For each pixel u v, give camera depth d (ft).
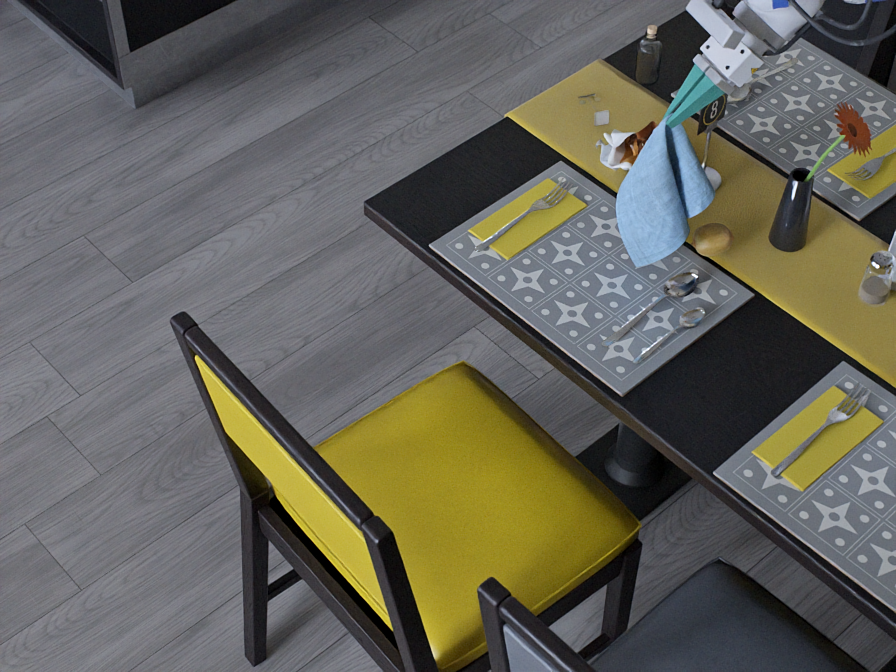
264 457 6.430
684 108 6.419
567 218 7.215
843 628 8.553
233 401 6.252
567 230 7.171
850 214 7.266
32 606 8.636
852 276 6.988
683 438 6.348
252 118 11.553
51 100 11.692
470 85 11.830
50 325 10.103
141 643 8.476
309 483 5.967
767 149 7.568
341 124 11.508
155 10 11.026
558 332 6.730
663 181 6.609
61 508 9.097
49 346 9.976
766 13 6.188
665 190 6.634
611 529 7.199
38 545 8.917
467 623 6.840
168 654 8.429
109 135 11.415
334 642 8.484
